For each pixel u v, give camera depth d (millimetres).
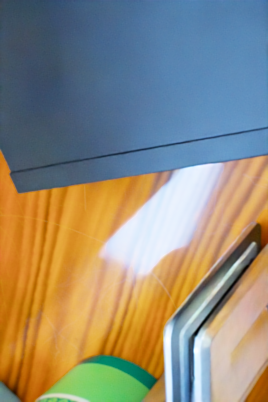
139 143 412
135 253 507
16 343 593
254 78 369
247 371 438
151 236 495
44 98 426
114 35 392
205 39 371
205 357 389
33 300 565
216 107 384
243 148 385
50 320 566
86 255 526
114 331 543
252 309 423
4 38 421
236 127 383
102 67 402
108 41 394
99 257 521
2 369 612
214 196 463
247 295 413
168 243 492
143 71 393
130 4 381
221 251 477
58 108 425
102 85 407
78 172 436
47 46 412
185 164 404
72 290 545
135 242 503
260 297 429
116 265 518
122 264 515
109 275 524
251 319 424
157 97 396
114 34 391
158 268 504
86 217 512
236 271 437
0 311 586
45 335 575
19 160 452
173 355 398
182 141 400
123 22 386
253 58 365
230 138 386
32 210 530
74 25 399
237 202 458
